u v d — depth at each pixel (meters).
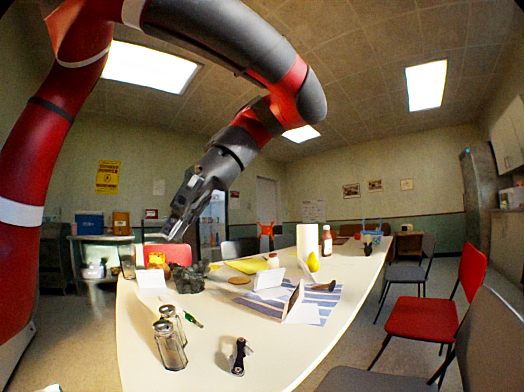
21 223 0.064
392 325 0.529
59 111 0.097
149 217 2.203
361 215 3.531
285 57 0.153
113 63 0.915
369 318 1.178
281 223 4.818
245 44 0.128
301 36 1.070
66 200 1.401
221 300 0.491
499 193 0.846
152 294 0.462
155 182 2.550
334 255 1.059
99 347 0.569
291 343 0.274
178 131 2.823
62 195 1.347
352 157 3.691
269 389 0.155
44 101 0.068
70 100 0.110
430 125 2.114
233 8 0.093
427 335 0.356
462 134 1.685
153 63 1.159
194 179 0.224
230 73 1.597
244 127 0.290
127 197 2.196
